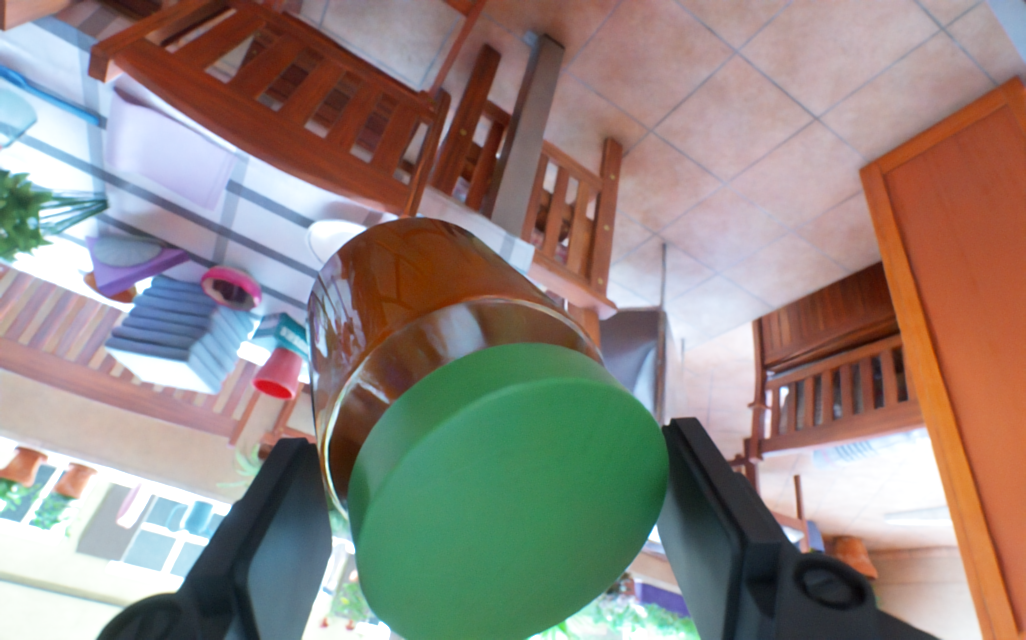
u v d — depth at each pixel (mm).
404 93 1190
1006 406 1069
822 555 85
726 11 1349
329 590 3031
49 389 2694
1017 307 1128
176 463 2840
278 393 1379
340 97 1226
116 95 859
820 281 2054
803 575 84
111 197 1105
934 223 1363
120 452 2737
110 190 1087
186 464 2861
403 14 1506
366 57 1635
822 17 1321
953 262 1280
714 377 3284
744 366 3130
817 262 1978
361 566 93
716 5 1342
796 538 3897
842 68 1409
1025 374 1066
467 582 104
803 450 1917
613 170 1633
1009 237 1200
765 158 1668
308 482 113
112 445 2732
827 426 1874
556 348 108
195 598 87
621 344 1854
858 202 1735
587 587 118
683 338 2511
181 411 1990
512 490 100
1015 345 1101
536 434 97
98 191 1097
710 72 1482
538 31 1477
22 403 2619
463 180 1358
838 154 1611
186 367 1221
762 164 1687
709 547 96
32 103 929
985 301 1184
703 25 1386
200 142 927
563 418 98
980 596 974
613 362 1888
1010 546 973
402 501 91
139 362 1250
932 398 1185
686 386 3429
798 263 1999
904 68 1381
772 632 81
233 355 1364
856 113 1500
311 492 114
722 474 101
